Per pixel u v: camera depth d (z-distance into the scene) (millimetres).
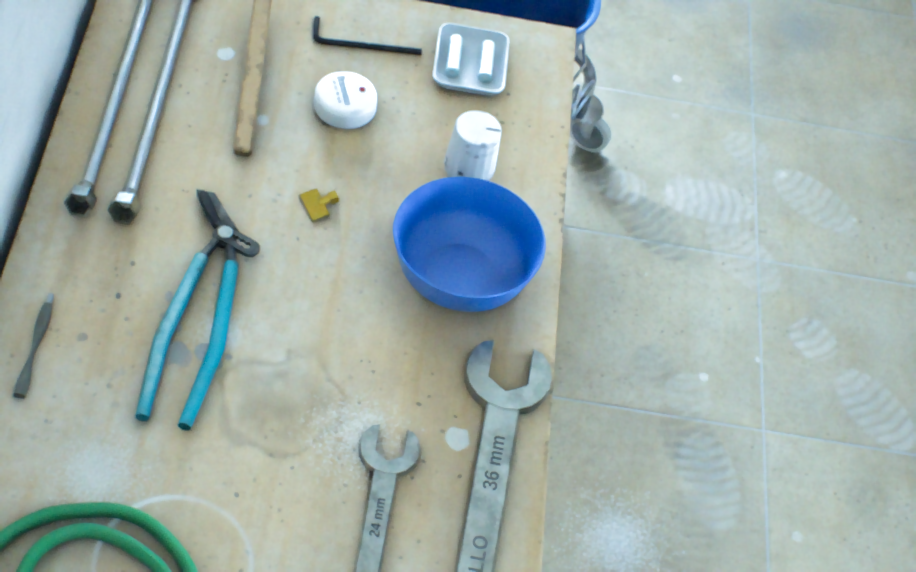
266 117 1528
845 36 2921
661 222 2571
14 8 1303
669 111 2729
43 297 1361
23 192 1447
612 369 2376
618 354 2395
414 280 1378
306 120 1533
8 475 1254
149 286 1386
